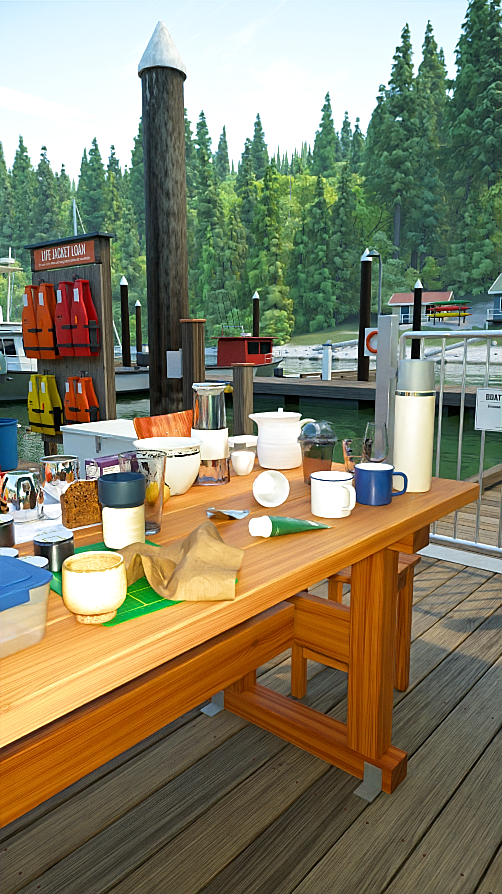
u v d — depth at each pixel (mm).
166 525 1187
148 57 4282
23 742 1069
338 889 1257
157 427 2486
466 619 2485
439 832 1403
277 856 1338
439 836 1392
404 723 1805
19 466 5594
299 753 1674
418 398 1404
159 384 4671
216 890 1255
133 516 1027
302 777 1582
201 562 876
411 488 1442
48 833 1402
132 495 1017
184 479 1399
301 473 1660
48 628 758
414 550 1396
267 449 1694
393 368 3129
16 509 1183
